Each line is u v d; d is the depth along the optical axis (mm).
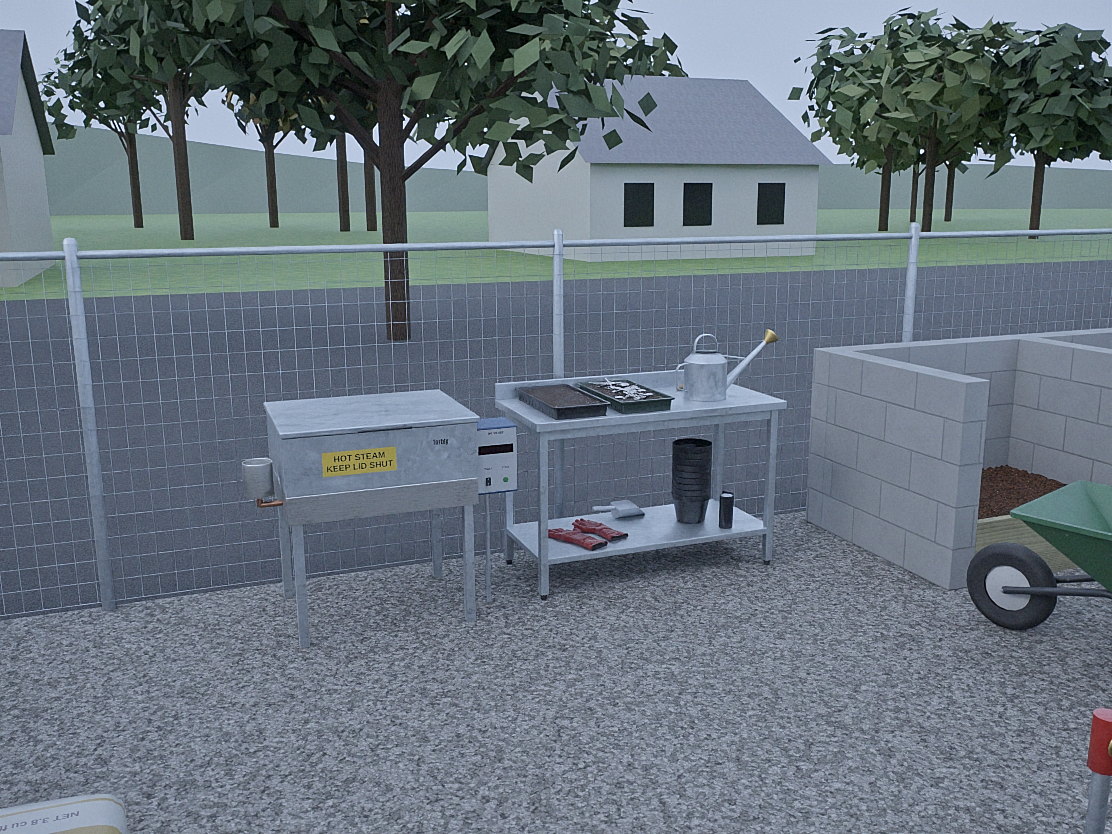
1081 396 5506
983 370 5832
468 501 4274
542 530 4564
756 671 3928
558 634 4274
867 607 4534
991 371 5855
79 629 4353
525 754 3351
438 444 4175
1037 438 5813
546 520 4562
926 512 4813
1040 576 4128
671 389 5189
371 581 4883
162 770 3269
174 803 3089
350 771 3257
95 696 3761
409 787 3166
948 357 5719
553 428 4450
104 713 3636
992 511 5128
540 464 4496
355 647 4162
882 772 3231
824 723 3535
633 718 3579
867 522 5237
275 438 4209
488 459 4334
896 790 3132
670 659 4035
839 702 3682
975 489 4651
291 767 3282
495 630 4318
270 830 2953
